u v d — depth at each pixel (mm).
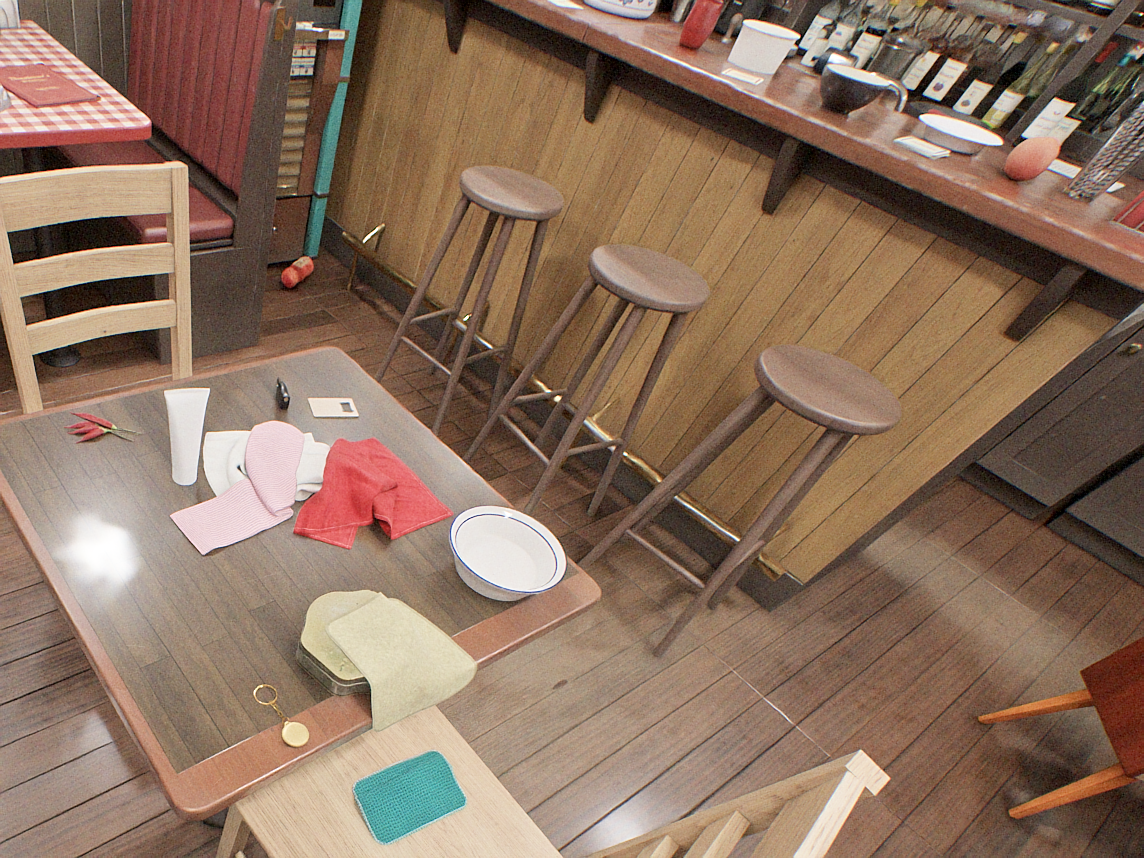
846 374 1556
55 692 1635
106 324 1392
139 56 2472
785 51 1741
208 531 968
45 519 946
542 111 2178
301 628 894
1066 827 1817
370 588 954
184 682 818
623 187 2061
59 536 931
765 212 1792
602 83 1965
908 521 2585
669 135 1910
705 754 1794
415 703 861
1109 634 2342
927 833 1743
